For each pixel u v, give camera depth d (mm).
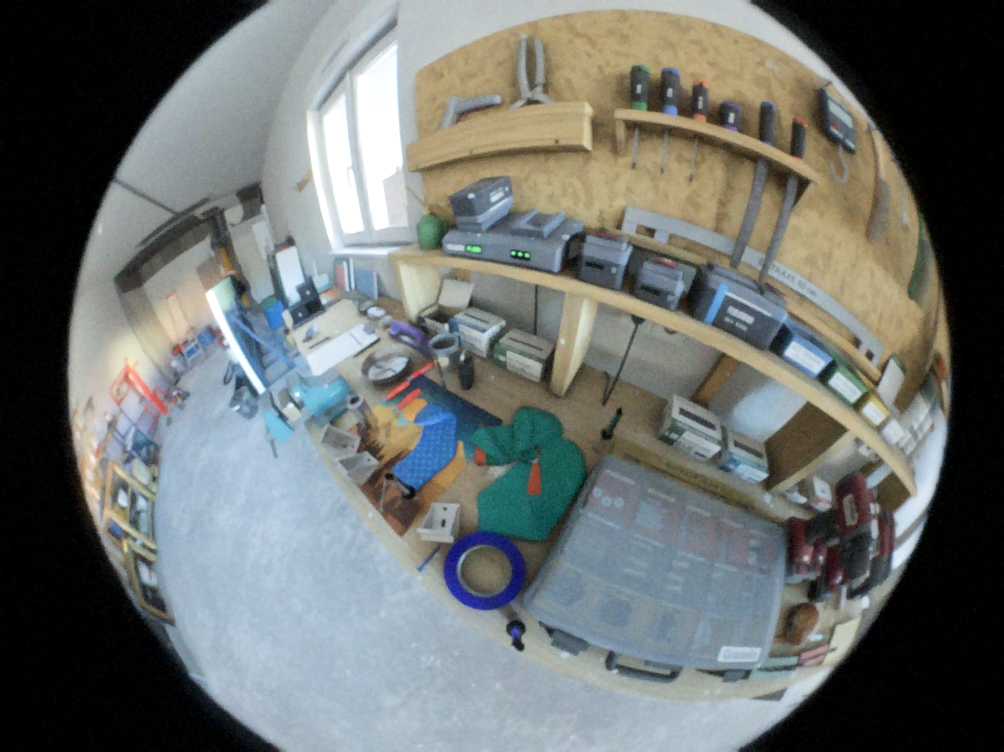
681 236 291
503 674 435
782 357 193
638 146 238
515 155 361
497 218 397
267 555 616
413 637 537
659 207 290
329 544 797
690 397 506
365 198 871
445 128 328
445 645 529
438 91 297
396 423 457
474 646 538
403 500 336
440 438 427
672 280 245
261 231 2749
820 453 163
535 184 388
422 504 328
